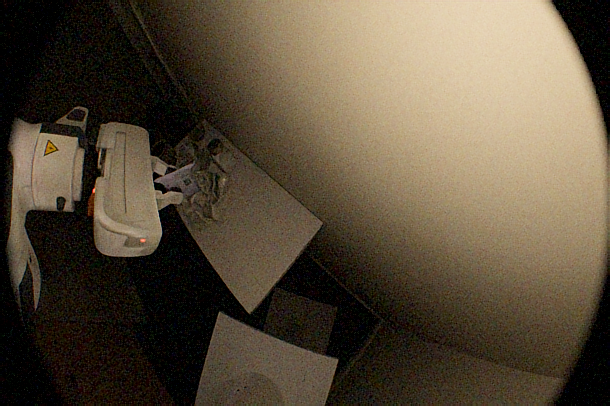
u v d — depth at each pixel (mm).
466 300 184
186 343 1045
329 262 847
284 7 96
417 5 52
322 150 208
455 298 204
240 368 367
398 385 474
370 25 75
